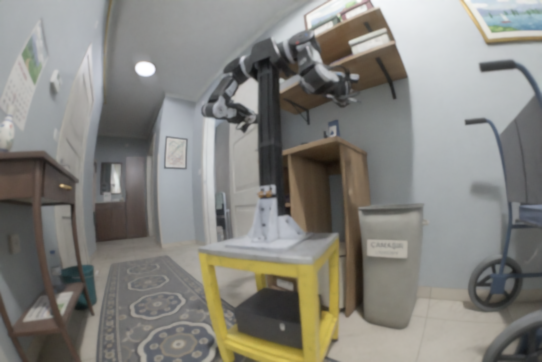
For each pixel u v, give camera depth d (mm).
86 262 1327
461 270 757
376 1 864
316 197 1139
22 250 276
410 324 689
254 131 1575
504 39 407
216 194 3173
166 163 2685
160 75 2082
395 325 680
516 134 363
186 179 2982
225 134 3171
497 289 527
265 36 1680
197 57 1960
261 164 600
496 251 632
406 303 660
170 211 2748
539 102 184
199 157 2799
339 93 597
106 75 1545
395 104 947
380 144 1038
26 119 252
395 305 683
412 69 840
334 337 662
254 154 1572
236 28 1606
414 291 677
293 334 479
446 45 668
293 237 560
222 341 516
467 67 626
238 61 609
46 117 435
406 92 892
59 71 410
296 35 519
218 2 1173
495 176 631
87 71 869
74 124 934
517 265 487
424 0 648
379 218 719
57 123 597
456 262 778
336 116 1214
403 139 945
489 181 655
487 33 470
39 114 354
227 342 513
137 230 3670
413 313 768
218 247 525
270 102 575
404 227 653
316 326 401
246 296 1149
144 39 1313
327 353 604
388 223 696
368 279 767
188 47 1722
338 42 925
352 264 867
